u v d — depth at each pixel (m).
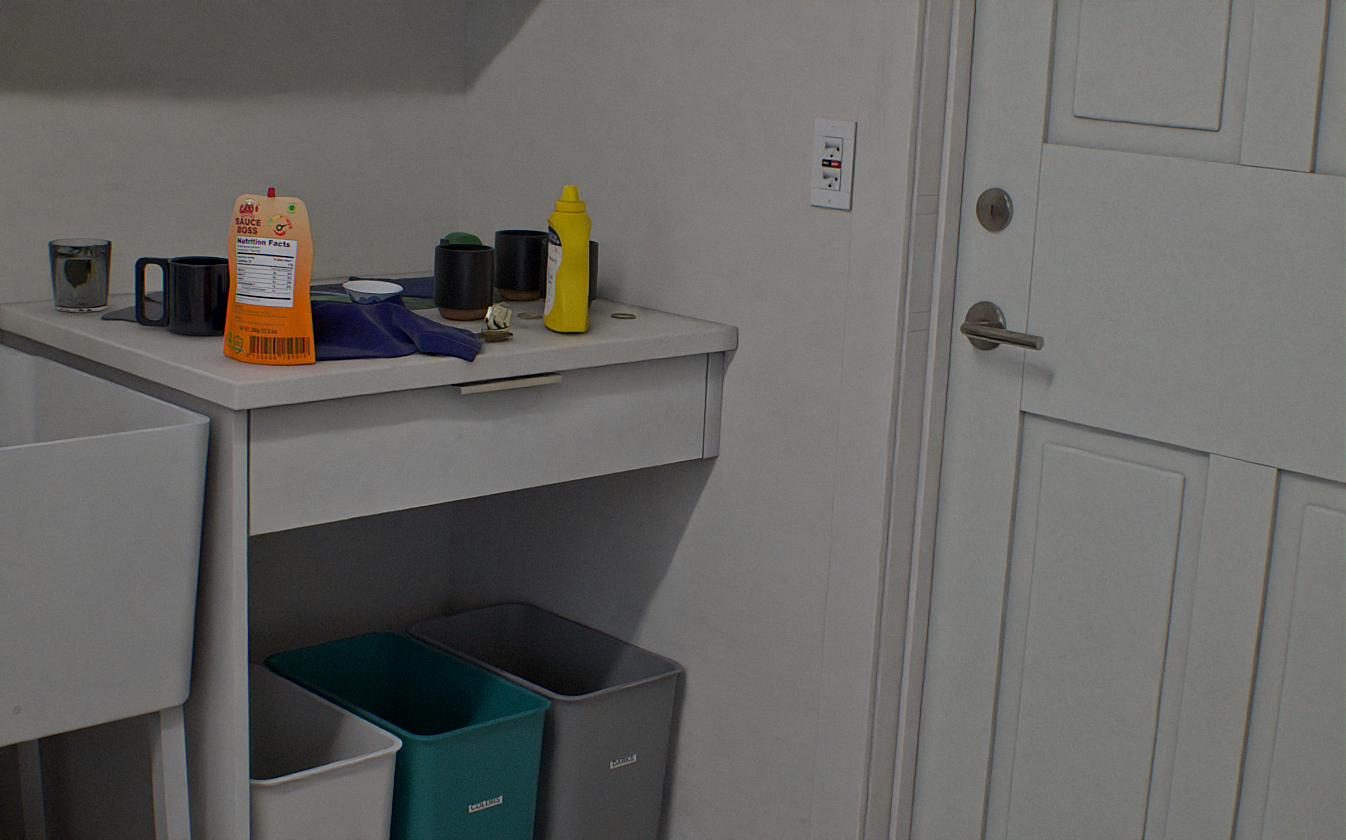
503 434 2.422
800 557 2.618
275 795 2.307
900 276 2.420
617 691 2.691
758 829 2.736
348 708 2.557
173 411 2.199
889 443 2.465
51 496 2.008
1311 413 2.131
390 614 3.124
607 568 2.910
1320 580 2.150
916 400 2.480
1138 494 2.316
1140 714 2.347
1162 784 2.342
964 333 2.403
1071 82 2.327
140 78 2.635
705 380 2.661
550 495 2.989
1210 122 2.188
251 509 2.177
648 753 2.767
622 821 2.762
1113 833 2.394
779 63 2.546
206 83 2.710
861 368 2.481
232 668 2.203
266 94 2.783
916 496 2.518
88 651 2.085
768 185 2.585
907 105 2.378
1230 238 2.181
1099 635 2.379
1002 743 2.517
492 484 2.424
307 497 2.229
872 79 2.414
